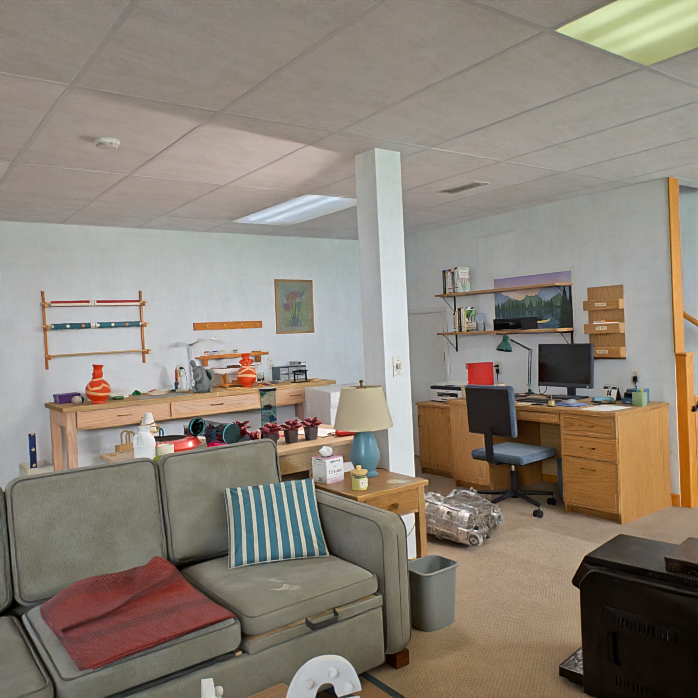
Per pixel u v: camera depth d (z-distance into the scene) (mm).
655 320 4625
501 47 2256
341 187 4346
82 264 5270
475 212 5570
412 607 2905
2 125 2807
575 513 4503
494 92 2693
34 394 5046
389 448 3462
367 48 2212
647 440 4396
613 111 3015
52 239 5137
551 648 2666
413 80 2519
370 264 3506
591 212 4990
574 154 3767
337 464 3228
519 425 5284
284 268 6399
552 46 2268
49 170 3570
